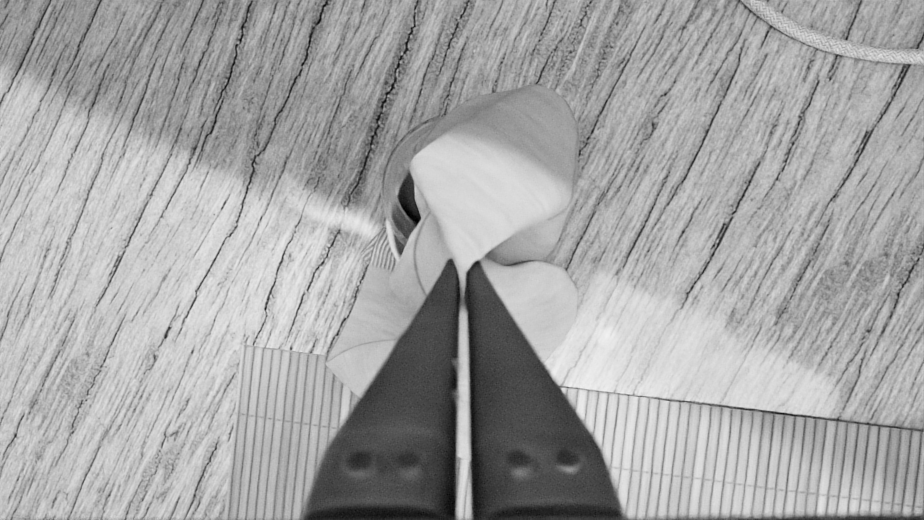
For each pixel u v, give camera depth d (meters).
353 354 0.228
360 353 0.224
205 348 0.274
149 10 0.280
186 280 0.276
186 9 0.278
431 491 0.059
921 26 0.244
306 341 0.269
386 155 0.267
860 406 0.244
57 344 0.282
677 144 0.254
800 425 0.244
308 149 0.271
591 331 0.256
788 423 0.244
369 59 0.268
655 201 0.254
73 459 0.280
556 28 0.260
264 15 0.274
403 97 0.266
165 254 0.277
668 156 0.254
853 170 0.246
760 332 0.249
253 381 0.268
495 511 0.057
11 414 0.284
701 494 0.247
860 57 0.242
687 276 0.252
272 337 0.271
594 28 0.258
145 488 0.276
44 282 0.283
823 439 0.242
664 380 0.252
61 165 0.283
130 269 0.279
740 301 0.250
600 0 0.258
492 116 0.169
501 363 0.084
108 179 0.281
